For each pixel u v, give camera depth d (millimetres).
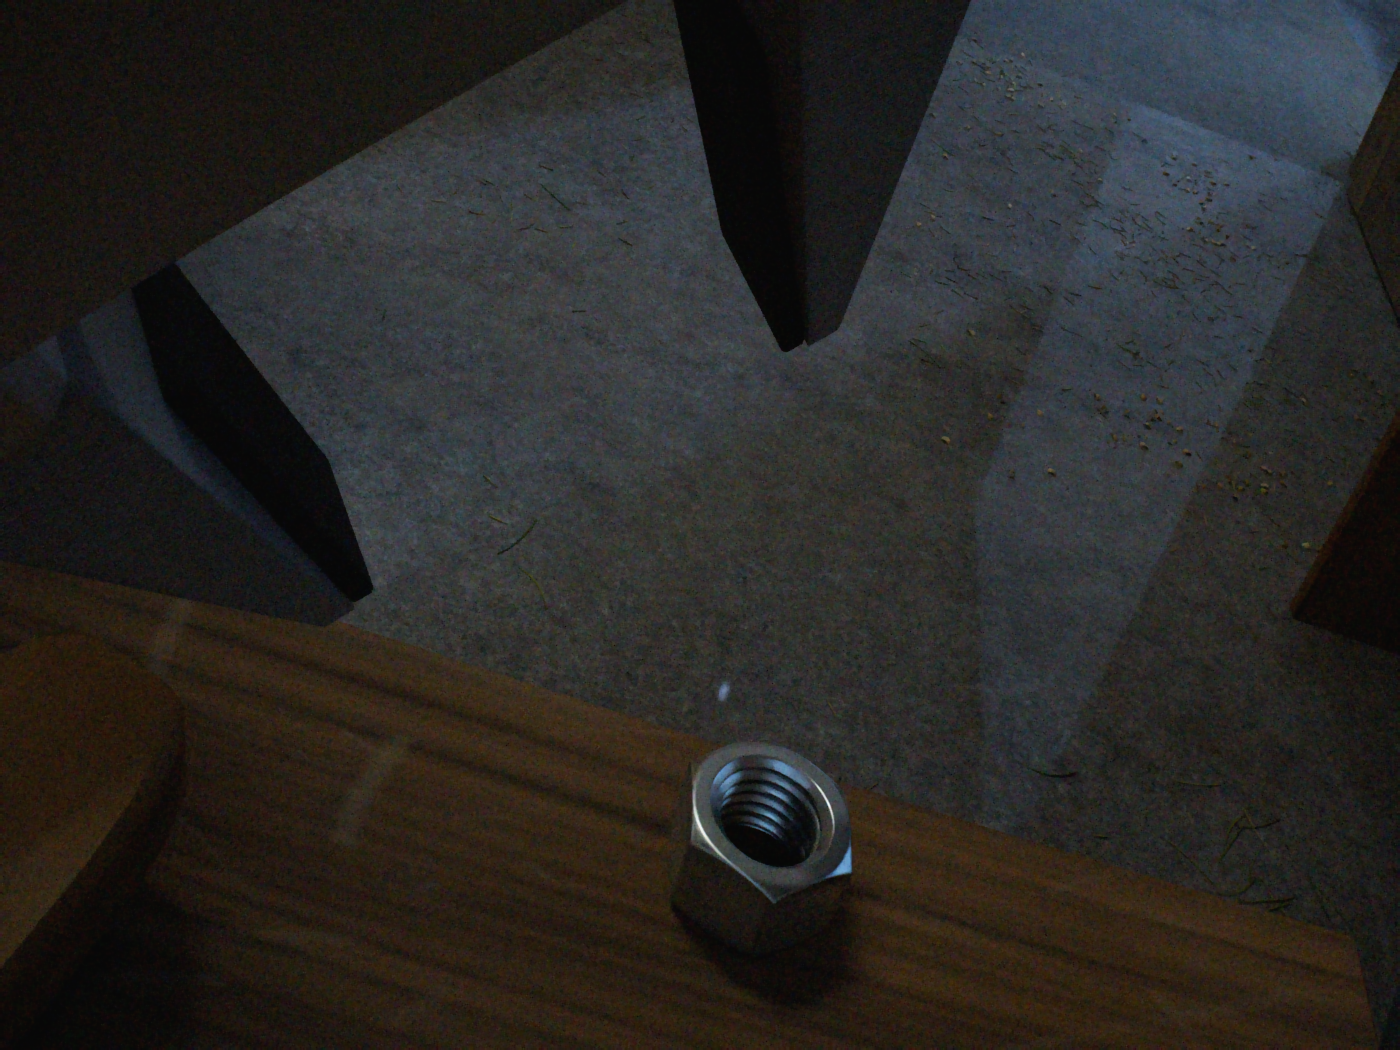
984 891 276
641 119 2532
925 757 1642
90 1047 208
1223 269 2760
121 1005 214
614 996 239
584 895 251
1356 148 3485
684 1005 241
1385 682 1977
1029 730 1718
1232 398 2414
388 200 2142
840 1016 248
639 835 264
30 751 197
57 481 76
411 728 266
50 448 73
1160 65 3483
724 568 1773
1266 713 1859
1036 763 1683
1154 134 3149
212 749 251
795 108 85
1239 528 2144
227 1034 216
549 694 281
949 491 2008
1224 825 1693
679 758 279
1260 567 2088
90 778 197
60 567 84
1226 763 1770
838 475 1965
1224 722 1824
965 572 1893
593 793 268
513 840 255
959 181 2701
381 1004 227
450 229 2131
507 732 272
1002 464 2088
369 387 1831
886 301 2319
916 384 2173
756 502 1878
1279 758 1804
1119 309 2521
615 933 248
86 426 73
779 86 86
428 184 2201
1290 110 3538
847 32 78
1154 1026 264
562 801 264
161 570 91
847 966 256
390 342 1906
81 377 71
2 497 74
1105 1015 263
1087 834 1625
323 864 241
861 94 85
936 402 2154
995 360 2284
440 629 1580
